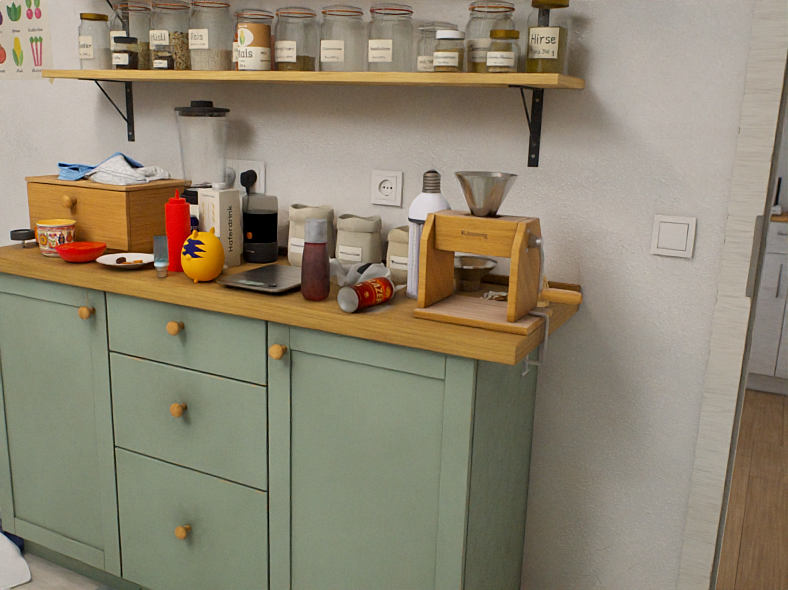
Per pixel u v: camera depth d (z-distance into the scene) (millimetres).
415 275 1600
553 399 1776
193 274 1666
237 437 1673
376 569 1576
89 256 1842
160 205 2006
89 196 1951
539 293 1412
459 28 1705
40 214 2048
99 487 1930
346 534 1594
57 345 1896
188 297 1629
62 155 2356
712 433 1613
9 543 2198
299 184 1980
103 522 1940
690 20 1491
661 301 1621
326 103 1897
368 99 1842
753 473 2872
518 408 1671
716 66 1486
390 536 1543
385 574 1568
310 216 1832
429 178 1563
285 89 1943
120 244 1934
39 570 2141
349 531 1589
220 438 1697
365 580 1595
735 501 2656
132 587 2036
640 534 1744
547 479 1823
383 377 1476
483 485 1519
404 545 1532
